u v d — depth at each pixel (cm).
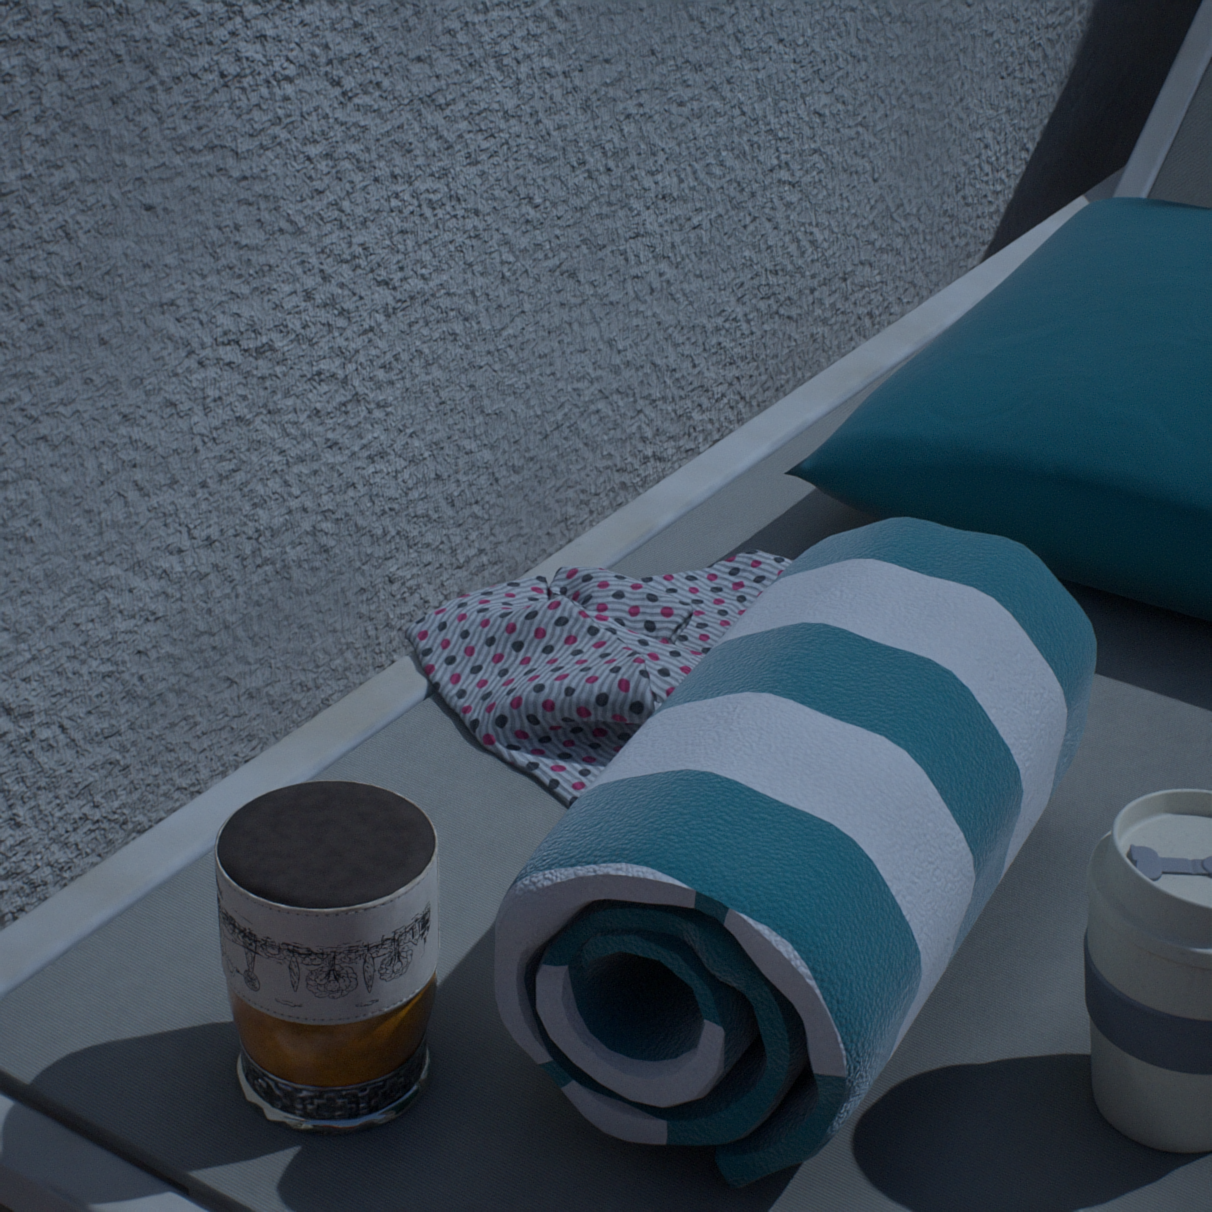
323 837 97.1
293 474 129.1
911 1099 101.5
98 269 112.7
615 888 90.7
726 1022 92.0
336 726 123.0
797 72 160.2
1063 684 107.9
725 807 93.0
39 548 114.9
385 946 95.0
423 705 125.5
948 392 136.0
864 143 170.8
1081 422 131.9
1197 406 131.1
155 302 116.5
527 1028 95.9
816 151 165.5
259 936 94.6
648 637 127.5
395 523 138.1
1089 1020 106.0
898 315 183.4
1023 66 188.6
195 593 125.4
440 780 120.0
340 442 131.7
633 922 92.4
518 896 92.7
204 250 118.2
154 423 119.0
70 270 111.2
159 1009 105.2
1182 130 182.5
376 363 132.2
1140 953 94.1
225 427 123.5
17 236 107.9
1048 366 135.4
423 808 118.0
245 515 126.9
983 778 100.7
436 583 143.3
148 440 119.0
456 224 134.4
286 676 133.9
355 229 127.3
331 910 93.3
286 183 121.7
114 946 108.7
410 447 137.1
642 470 159.0
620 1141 99.1
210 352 120.8
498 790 119.4
